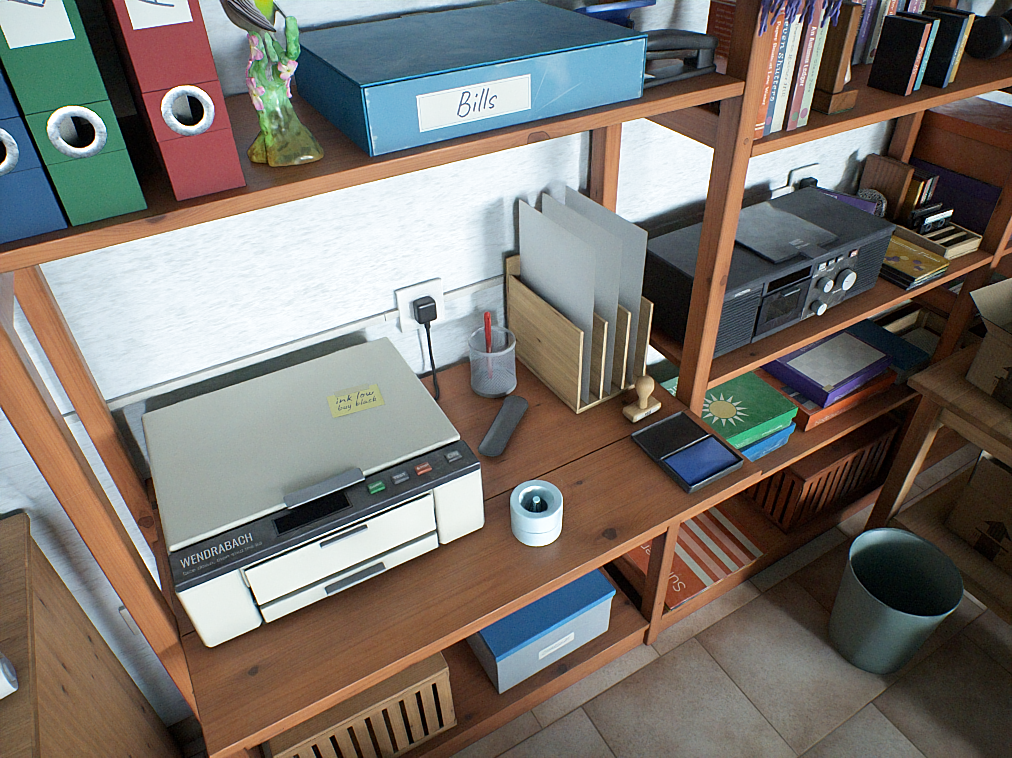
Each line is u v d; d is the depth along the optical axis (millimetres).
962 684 1559
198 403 1010
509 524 1005
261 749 1326
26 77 514
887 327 2049
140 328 981
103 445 984
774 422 1461
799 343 1268
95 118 551
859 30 1187
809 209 1361
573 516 1013
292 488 875
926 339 2051
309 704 802
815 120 1004
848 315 1330
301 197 655
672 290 1224
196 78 574
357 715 1222
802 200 1394
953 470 2076
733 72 874
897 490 1676
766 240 1247
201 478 892
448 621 884
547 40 760
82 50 524
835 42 969
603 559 968
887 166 1543
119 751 1067
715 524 1804
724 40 927
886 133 1629
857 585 1483
